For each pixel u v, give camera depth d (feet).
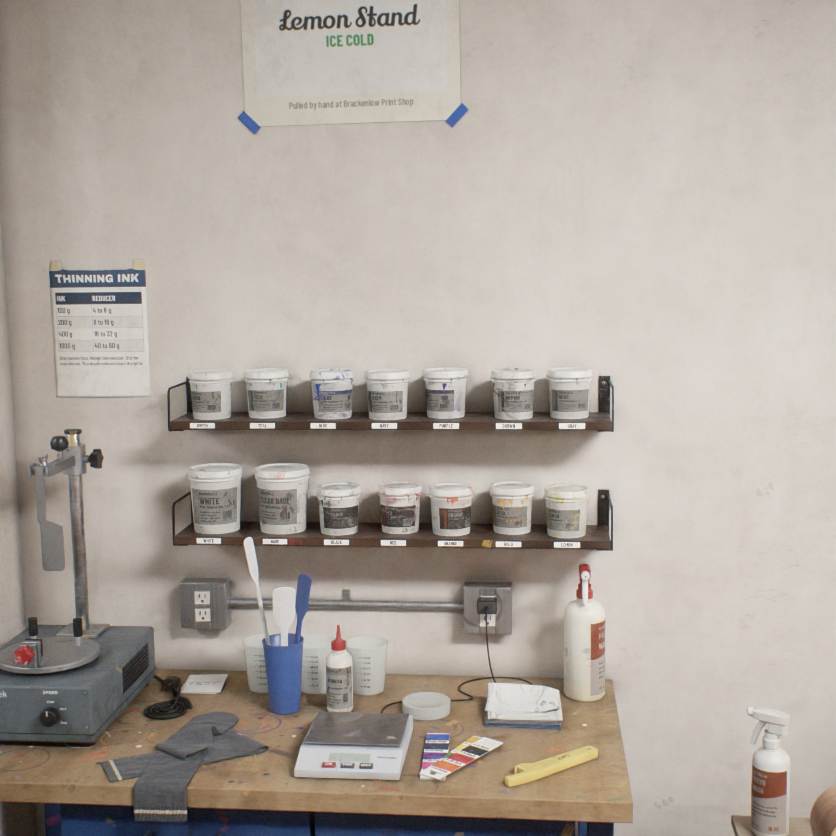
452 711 8.146
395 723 7.613
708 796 8.777
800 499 8.416
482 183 8.352
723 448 8.424
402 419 8.238
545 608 8.715
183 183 8.573
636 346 8.392
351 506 8.365
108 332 8.772
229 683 8.740
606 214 8.292
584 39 8.151
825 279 8.198
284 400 8.451
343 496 8.309
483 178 8.346
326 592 8.873
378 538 8.271
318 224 8.511
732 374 8.349
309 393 8.683
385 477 8.708
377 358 8.596
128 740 7.747
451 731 7.809
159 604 9.024
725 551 8.521
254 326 8.659
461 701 8.324
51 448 8.185
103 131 8.583
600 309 8.384
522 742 7.620
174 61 8.462
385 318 8.551
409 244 8.462
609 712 8.092
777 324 8.271
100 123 8.577
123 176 8.612
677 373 8.387
